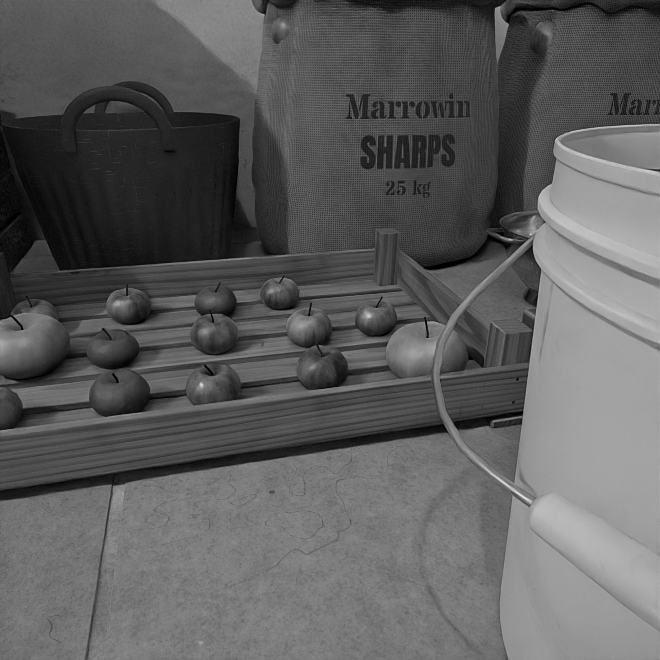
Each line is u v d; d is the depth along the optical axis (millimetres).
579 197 207
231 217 945
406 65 816
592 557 186
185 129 773
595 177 195
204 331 626
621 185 181
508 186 1046
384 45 804
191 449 464
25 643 337
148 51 1036
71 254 845
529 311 629
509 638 321
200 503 447
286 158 886
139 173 767
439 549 405
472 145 891
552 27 936
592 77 914
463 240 964
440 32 813
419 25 801
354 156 846
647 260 171
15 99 1016
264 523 427
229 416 460
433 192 892
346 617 354
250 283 827
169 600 365
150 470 483
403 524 427
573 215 212
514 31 1021
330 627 348
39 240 1128
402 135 847
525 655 297
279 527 424
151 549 404
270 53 879
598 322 202
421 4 794
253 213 1213
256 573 385
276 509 441
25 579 379
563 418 233
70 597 366
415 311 763
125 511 439
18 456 428
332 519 431
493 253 1064
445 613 357
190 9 1024
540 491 261
